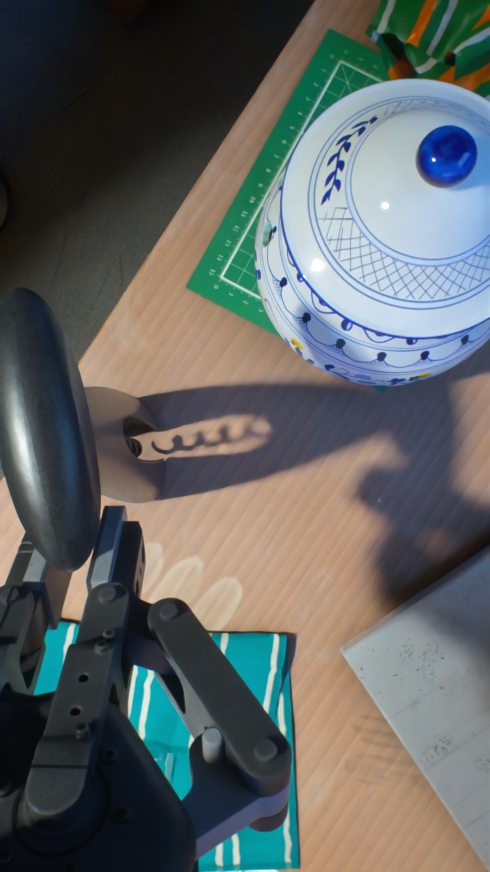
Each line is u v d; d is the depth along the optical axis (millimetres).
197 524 381
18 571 203
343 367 331
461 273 267
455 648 354
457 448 380
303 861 367
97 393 265
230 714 157
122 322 390
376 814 368
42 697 164
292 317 325
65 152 1290
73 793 134
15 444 190
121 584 192
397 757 369
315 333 321
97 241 1277
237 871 368
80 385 210
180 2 1304
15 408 190
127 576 201
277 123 393
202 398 385
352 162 264
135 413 317
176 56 1297
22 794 143
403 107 273
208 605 378
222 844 367
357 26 398
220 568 379
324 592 376
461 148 234
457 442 380
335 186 270
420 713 352
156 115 1290
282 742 151
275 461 382
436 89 286
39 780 137
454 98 284
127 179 1283
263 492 381
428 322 277
